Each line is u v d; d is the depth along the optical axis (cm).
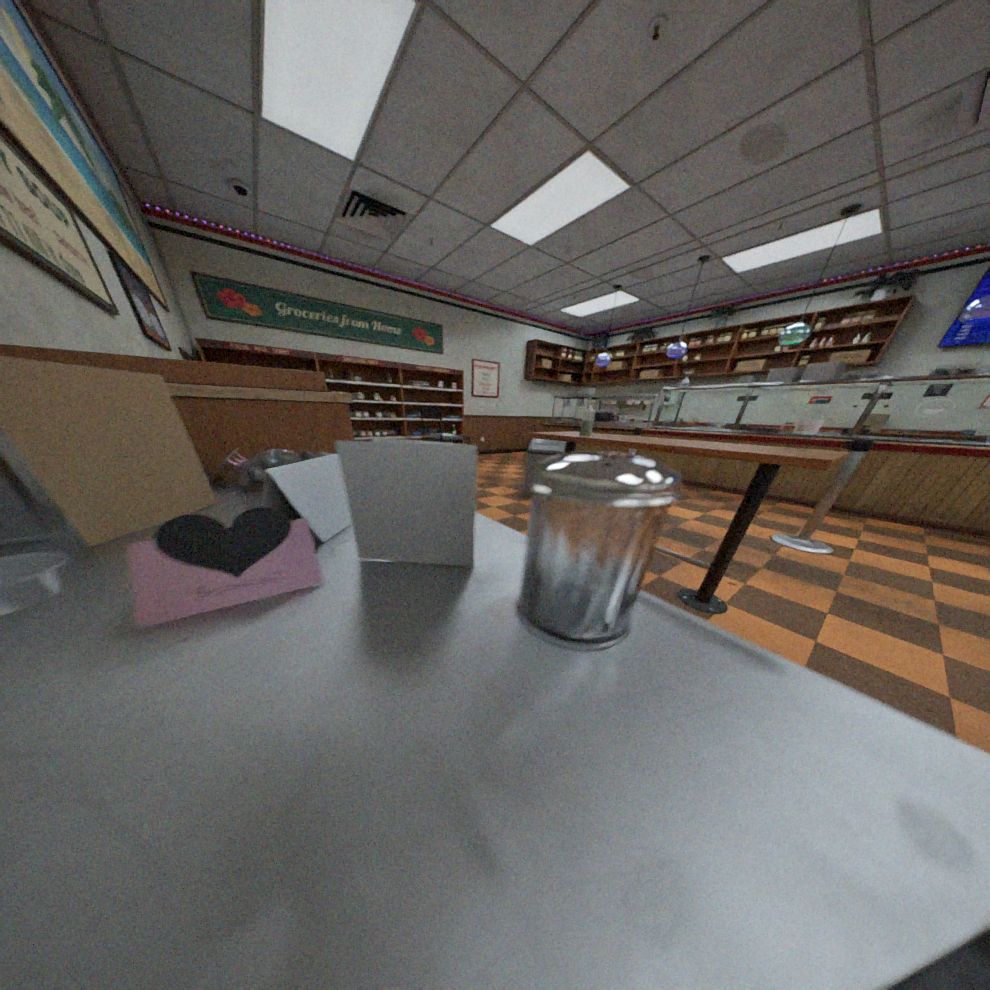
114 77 169.0
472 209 270.6
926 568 178.2
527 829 9.7
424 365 437.4
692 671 16.0
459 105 179.4
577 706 13.9
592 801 10.5
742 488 340.2
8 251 69.4
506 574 25.2
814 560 184.7
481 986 7.1
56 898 8.1
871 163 211.9
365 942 7.6
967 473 227.2
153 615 18.4
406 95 174.5
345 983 7.0
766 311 434.3
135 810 9.9
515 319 539.9
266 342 359.1
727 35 143.0
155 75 167.3
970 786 11.2
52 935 7.6
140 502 32.0
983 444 226.8
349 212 280.6
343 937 7.7
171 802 10.2
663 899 8.4
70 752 11.5
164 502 34.5
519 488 344.5
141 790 10.5
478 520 37.7
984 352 315.3
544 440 288.2
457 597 21.9
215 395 59.4
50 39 151.6
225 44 152.2
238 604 20.5
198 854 9.0
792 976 7.3
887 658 109.0
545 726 13.0
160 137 206.1
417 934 7.7
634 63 155.7
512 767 11.4
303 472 30.8
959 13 133.7
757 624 125.3
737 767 11.6
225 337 337.6
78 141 144.7
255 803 10.2
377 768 11.3
